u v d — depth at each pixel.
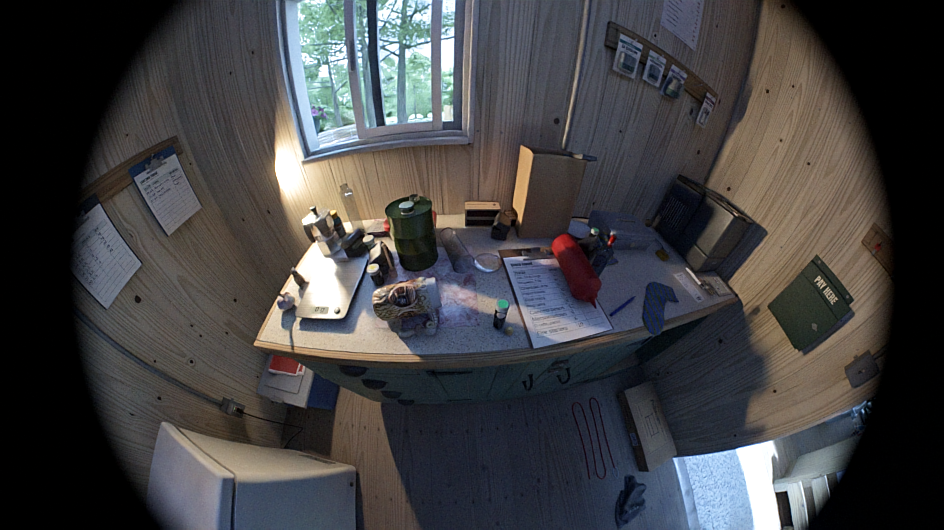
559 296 0.483
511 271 0.538
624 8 0.212
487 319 0.435
